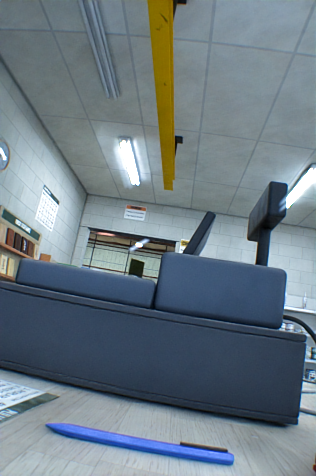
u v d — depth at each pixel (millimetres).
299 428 371
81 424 267
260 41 2238
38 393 329
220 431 317
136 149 4134
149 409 358
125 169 4756
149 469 205
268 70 2485
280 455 268
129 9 2179
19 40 2617
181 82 2819
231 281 435
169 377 382
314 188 4208
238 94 2825
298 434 344
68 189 5104
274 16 2022
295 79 2512
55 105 3481
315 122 2961
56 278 452
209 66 2573
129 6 2155
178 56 2531
